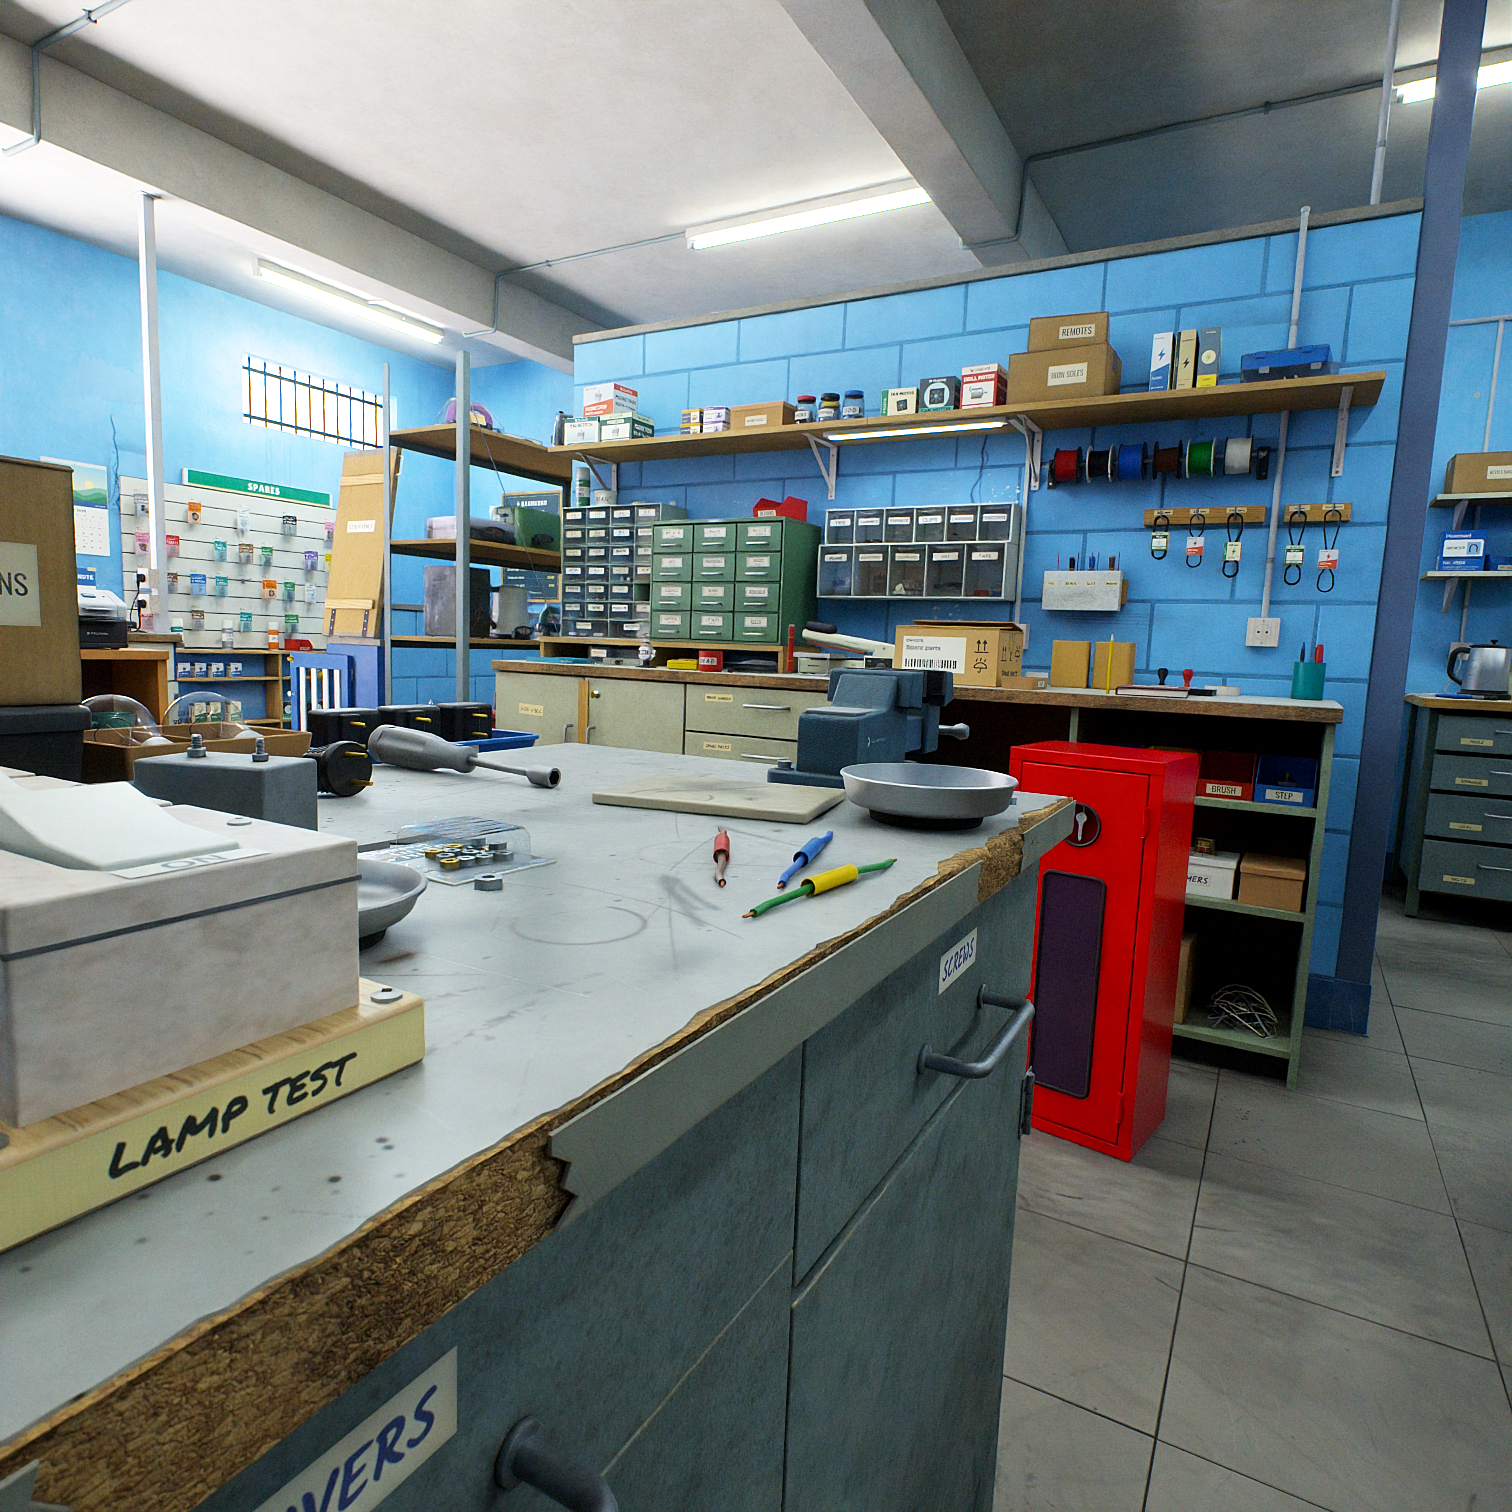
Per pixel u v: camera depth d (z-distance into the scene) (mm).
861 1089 432
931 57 2748
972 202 3373
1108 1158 1833
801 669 2947
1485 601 4000
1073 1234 1589
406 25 2943
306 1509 185
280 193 3909
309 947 221
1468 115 2225
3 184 4134
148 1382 141
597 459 3436
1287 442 2454
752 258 4627
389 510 3357
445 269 4671
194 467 5309
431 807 597
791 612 2993
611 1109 232
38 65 3124
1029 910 706
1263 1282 1483
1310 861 2145
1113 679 2595
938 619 2958
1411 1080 2229
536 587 6591
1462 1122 2033
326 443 6005
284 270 4980
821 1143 396
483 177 3907
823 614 3152
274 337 5645
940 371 2889
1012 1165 731
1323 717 2037
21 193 4215
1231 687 2456
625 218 4238
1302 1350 1340
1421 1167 1843
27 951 170
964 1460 680
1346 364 2378
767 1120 349
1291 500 2461
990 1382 734
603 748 948
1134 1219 1636
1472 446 3978
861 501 3051
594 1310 264
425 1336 209
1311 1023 2532
